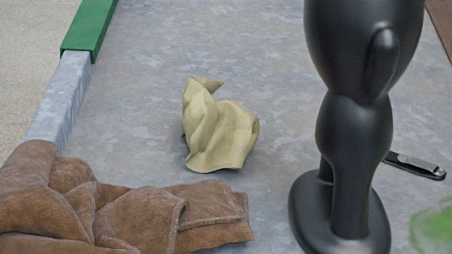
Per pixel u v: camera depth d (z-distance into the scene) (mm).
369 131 681
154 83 995
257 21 1175
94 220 694
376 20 641
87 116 919
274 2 1241
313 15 664
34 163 733
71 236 647
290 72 1039
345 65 660
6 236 649
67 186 741
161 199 702
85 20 1053
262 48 1097
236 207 740
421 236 759
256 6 1223
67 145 865
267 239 744
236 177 828
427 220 779
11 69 2658
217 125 850
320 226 732
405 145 898
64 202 662
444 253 739
